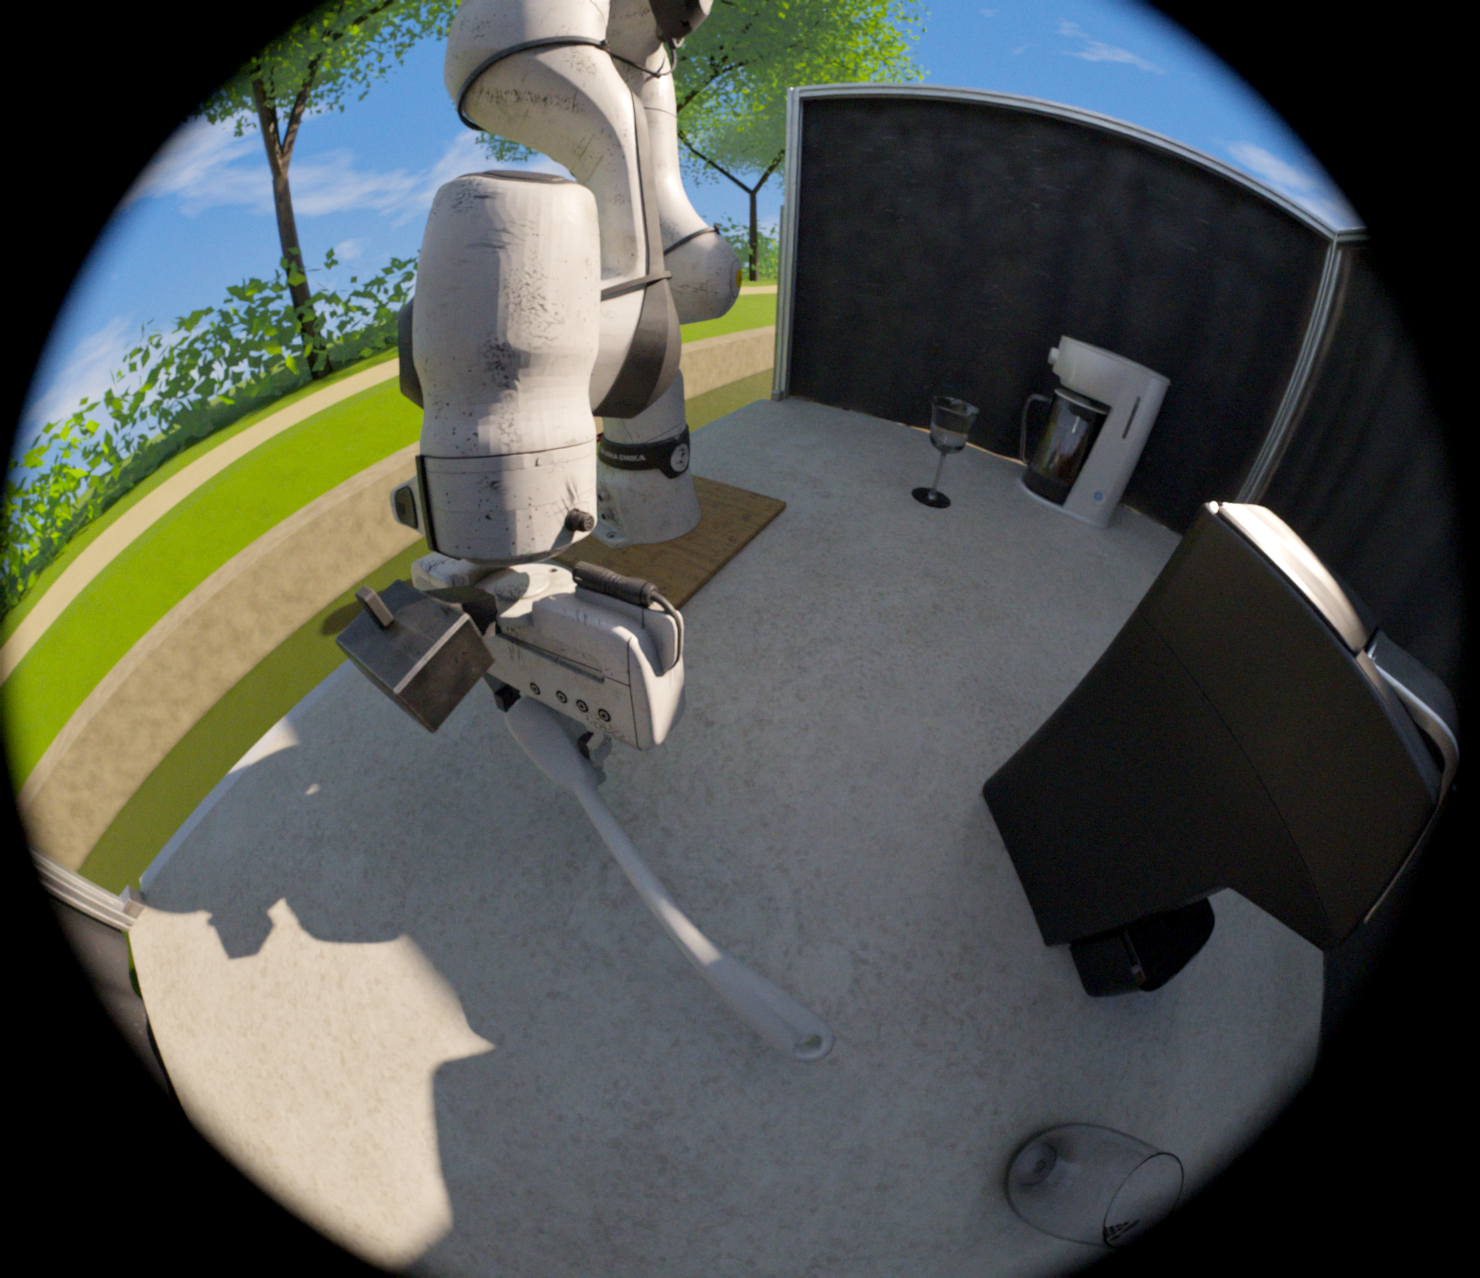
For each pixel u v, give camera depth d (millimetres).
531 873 294
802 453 847
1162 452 677
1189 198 305
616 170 183
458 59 89
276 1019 143
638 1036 212
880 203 691
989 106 414
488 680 279
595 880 295
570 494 183
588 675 210
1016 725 394
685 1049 207
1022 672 445
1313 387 306
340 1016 170
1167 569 165
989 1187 103
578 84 128
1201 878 126
